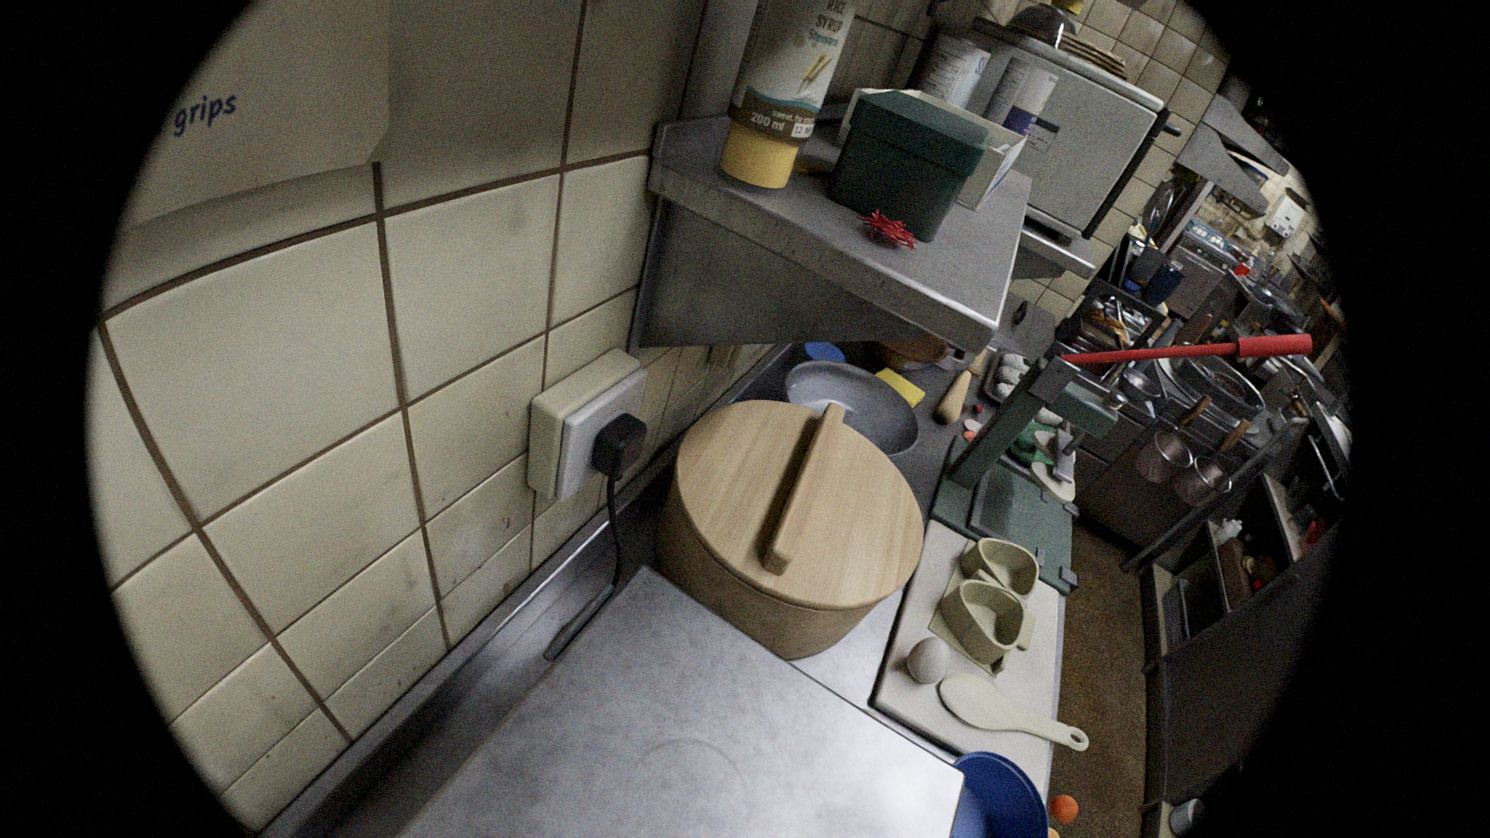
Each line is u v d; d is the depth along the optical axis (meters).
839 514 0.563
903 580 0.522
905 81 0.736
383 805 0.385
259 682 0.252
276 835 0.301
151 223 0.122
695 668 0.317
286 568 0.236
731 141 0.302
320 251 0.177
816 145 0.447
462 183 0.216
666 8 0.258
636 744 0.277
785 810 0.271
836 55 0.268
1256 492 1.664
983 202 0.467
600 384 0.376
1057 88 0.648
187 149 0.118
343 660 0.314
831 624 0.522
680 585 0.568
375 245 0.196
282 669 0.265
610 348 0.411
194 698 0.212
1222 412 1.758
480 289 0.259
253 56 0.120
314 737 0.324
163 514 0.166
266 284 0.166
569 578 0.558
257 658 0.243
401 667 0.385
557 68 0.223
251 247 0.154
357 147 0.164
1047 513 0.865
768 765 0.286
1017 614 0.644
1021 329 1.448
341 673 0.318
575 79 0.238
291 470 0.215
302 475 0.220
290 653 0.267
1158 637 1.706
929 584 0.688
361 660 0.332
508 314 0.288
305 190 0.160
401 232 0.203
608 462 0.387
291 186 0.155
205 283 0.147
